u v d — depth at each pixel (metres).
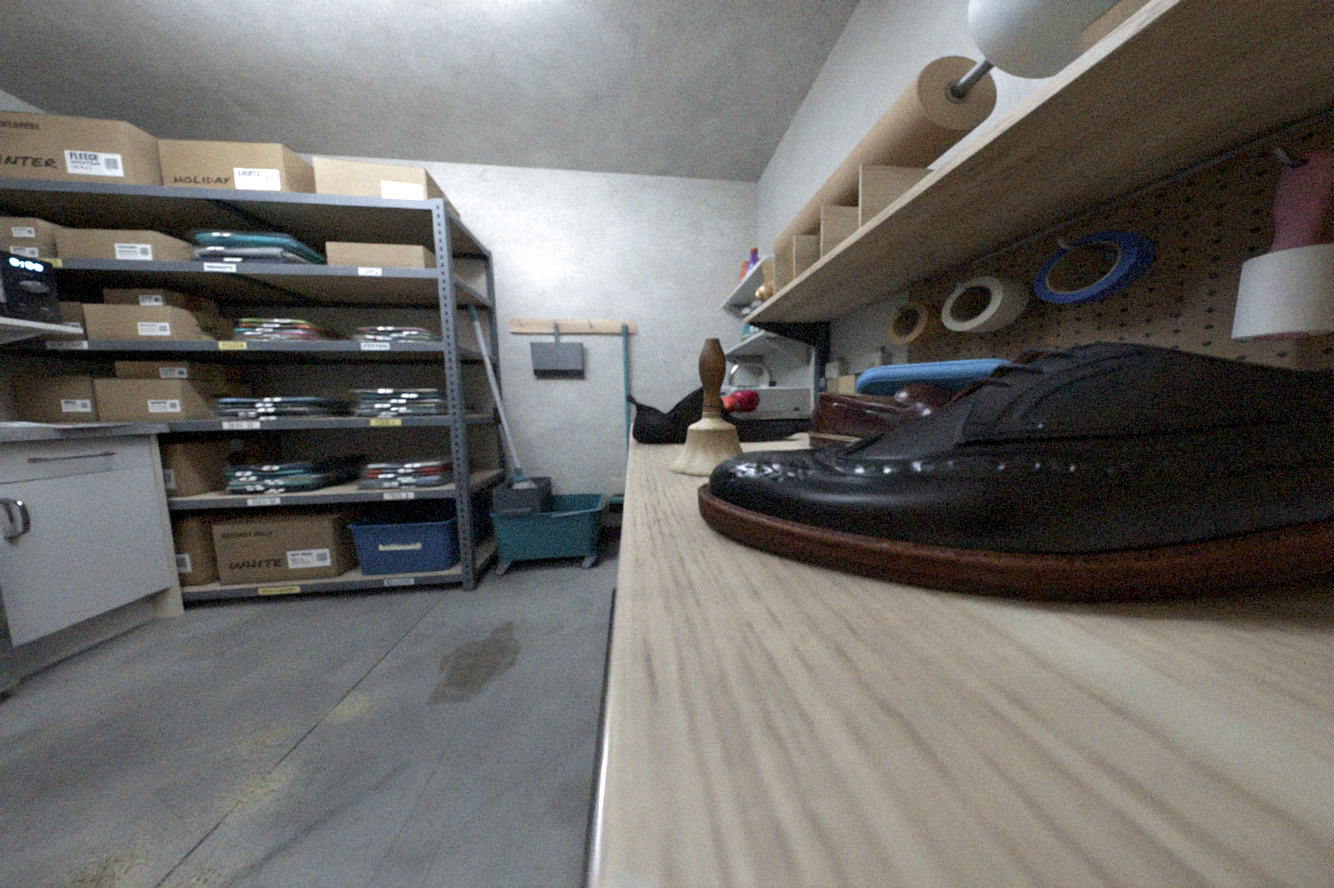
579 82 1.310
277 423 1.314
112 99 1.352
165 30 1.111
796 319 1.218
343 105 1.394
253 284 1.407
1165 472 0.109
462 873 0.569
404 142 1.592
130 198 1.268
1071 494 0.111
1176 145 0.405
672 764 0.061
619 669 0.083
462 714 0.864
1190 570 0.104
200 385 1.367
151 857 0.595
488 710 0.875
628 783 0.058
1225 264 0.409
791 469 0.154
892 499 0.126
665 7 1.068
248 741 0.802
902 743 0.064
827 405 0.471
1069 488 0.112
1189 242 0.435
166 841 0.617
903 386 0.412
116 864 0.587
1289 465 0.106
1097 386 0.130
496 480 1.877
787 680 0.079
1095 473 0.112
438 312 1.777
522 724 0.835
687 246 1.900
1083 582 0.105
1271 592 0.112
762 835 0.051
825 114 1.258
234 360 1.680
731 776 0.059
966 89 0.585
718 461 0.311
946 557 0.113
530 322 1.815
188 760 0.760
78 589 1.071
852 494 0.133
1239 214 0.399
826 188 0.864
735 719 0.069
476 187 1.752
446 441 1.831
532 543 1.572
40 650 1.039
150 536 1.234
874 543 0.124
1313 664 0.081
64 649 1.083
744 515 0.151
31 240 1.210
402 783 0.707
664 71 1.272
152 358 1.609
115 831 0.633
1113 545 0.109
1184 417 0.114
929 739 0.065
